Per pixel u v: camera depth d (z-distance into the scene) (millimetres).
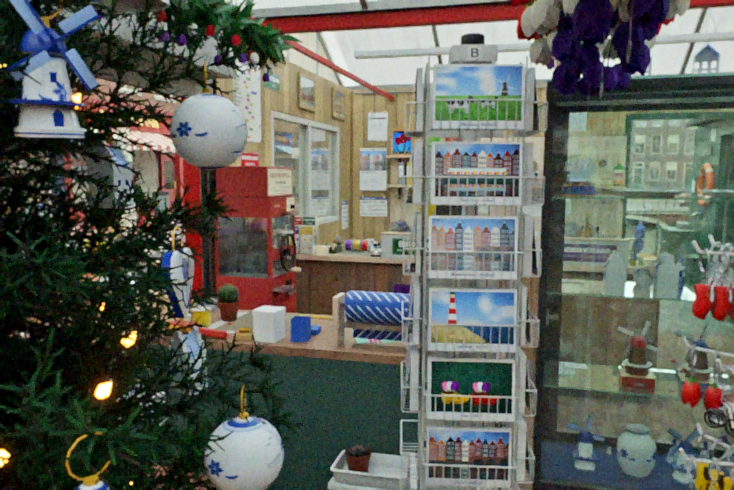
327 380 2216
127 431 290
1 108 407
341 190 6542
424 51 5621
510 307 1077
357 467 2087
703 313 735
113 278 352
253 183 3811
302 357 2231
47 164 442
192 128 471
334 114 6171
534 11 1353
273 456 464
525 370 1122
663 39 5117
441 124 1040
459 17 3431
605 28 1048
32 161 441
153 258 504
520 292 1125
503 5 3366
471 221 1070
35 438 336
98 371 472
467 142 1059
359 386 2187
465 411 1102
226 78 3799
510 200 1055
